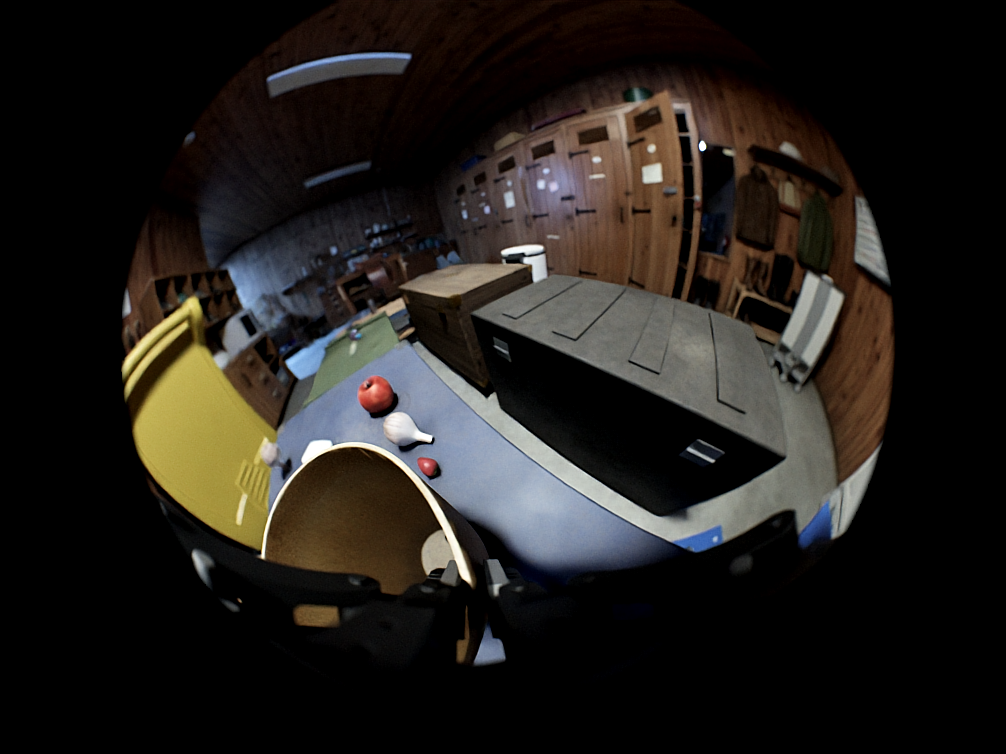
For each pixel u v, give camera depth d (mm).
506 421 920
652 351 326
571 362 386
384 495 102
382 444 237
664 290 1142
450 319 805
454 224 4056
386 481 98
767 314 768
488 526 139
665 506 323
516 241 2352
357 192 2589
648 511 410
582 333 428
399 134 1403
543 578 86
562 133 1061
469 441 235
